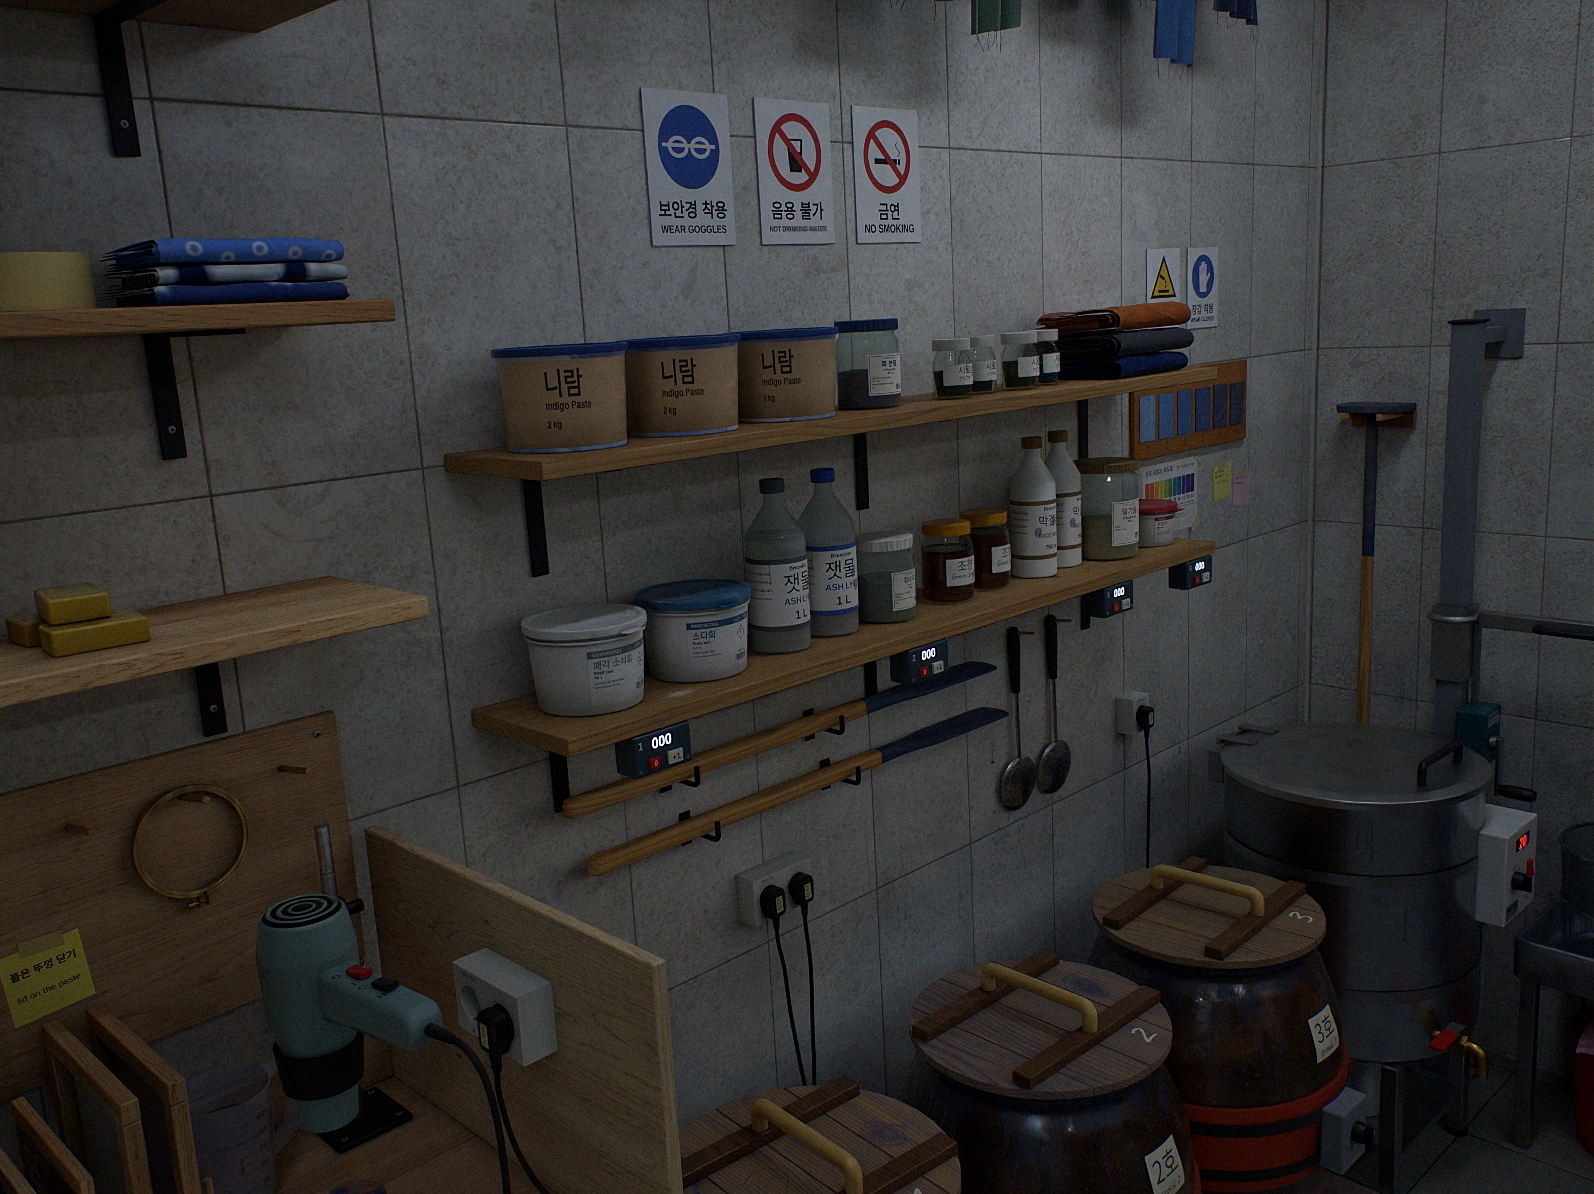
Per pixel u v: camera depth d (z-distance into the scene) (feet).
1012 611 7.078
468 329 5.495
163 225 4.661
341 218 5.084
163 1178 4.528
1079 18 8.053
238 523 4.940
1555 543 9.585
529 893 5.999
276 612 4.546
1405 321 10.024
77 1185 4.056
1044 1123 6.431
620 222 5.949
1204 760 10.061
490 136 5.472
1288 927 7.798
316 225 5.022
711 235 6.295
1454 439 9.326
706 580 6.238
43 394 4.463
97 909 4.698
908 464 7.432
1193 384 9.309
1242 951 7.548
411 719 5.506
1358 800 8.336
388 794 5.472
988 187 7.647
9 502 4.429
